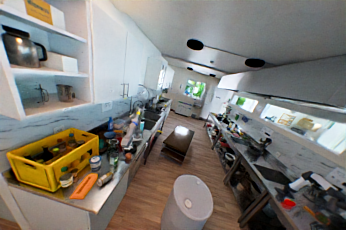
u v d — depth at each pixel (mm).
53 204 741
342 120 1315
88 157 960
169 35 1667
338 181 1207
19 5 439
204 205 1036
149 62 2353
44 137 859
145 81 2515
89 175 881
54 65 615
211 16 870
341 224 1040
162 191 1739
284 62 1463
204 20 947
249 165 1686
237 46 1388
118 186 1134
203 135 4175
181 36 1576
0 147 649
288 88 1234
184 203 1013
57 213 783
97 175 906
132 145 1377
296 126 5596
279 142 1983
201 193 1143
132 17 1416
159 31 1623
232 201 1902
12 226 1041
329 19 612
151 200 1574
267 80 1597
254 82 1892
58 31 536
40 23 469
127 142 995
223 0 687
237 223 1593
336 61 889
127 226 1253
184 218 957
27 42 476
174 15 1001
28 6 461
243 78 2311
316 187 1328
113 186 866
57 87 681
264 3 628
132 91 1416
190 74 5364
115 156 1075
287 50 1046
